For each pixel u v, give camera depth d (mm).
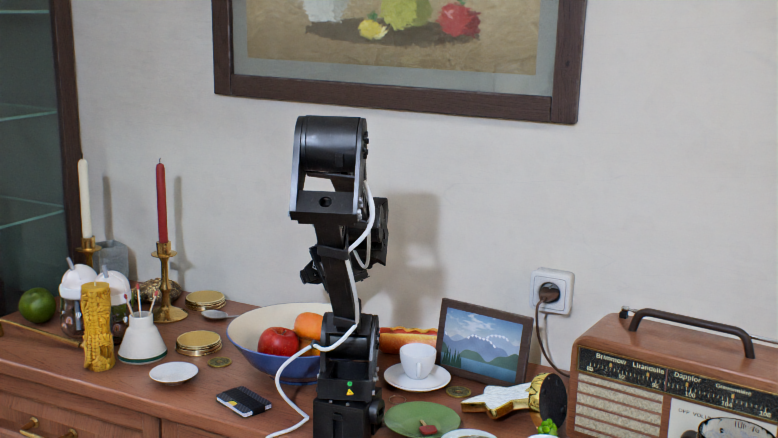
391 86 1676
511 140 1615
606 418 1320
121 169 2062
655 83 1480
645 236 1542
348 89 1718
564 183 1587
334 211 1059
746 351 1245
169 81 1943
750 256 1471
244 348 1492
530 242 1640
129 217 2083
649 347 1275
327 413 1344
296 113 1812
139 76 1978
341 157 1063
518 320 1535
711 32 1424
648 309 1315
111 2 1968
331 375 1372
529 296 1665
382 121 1726
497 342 1555
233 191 1928
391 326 1818
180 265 2043
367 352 1347
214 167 1938
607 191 1555
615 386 1301
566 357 1657
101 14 1989
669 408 1263
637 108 1501
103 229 2129
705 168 1473
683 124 1473
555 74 1528
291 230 1880
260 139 1866
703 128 1461
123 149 2046
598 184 1559
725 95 1435
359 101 1713
